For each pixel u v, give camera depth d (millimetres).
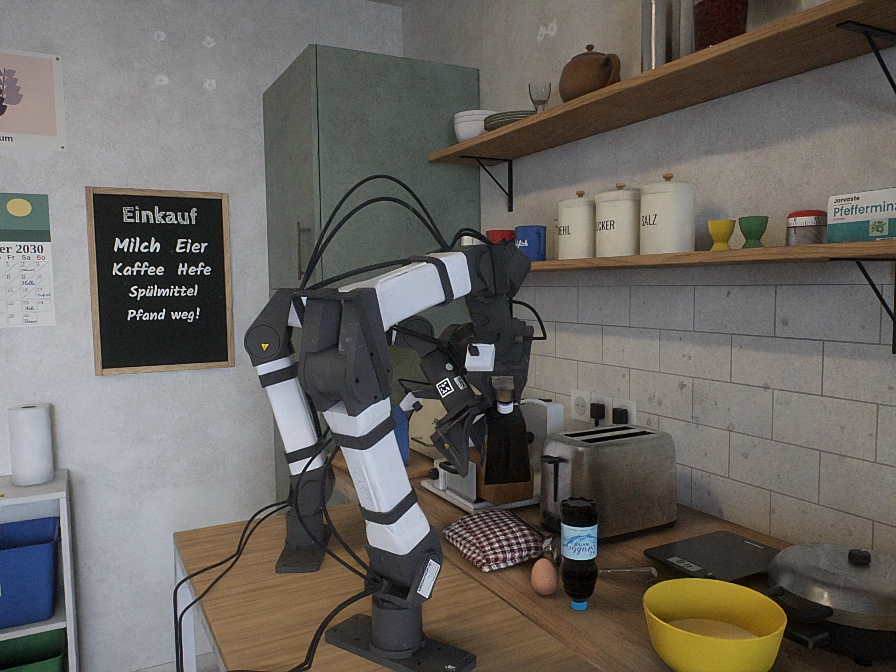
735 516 1438
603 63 1534
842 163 1208
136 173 2352
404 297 823
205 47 2428
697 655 813
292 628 938
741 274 1403
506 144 1874
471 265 905
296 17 2567
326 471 871
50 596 2068
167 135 2389
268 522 1361
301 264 2176
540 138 1801
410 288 830
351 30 2667
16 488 2075
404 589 874
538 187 2003
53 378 2277
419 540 848
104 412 2354
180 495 2487
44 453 2129
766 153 1339
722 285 1439
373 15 2704
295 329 2274
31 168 2211
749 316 1384
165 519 2468
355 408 756
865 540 1198
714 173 1450
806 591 928
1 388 2212
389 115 2121
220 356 2502
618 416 1699
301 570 1119
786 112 1297
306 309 792
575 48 1827
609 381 1764
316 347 774
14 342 2220
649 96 1407
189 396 2479
